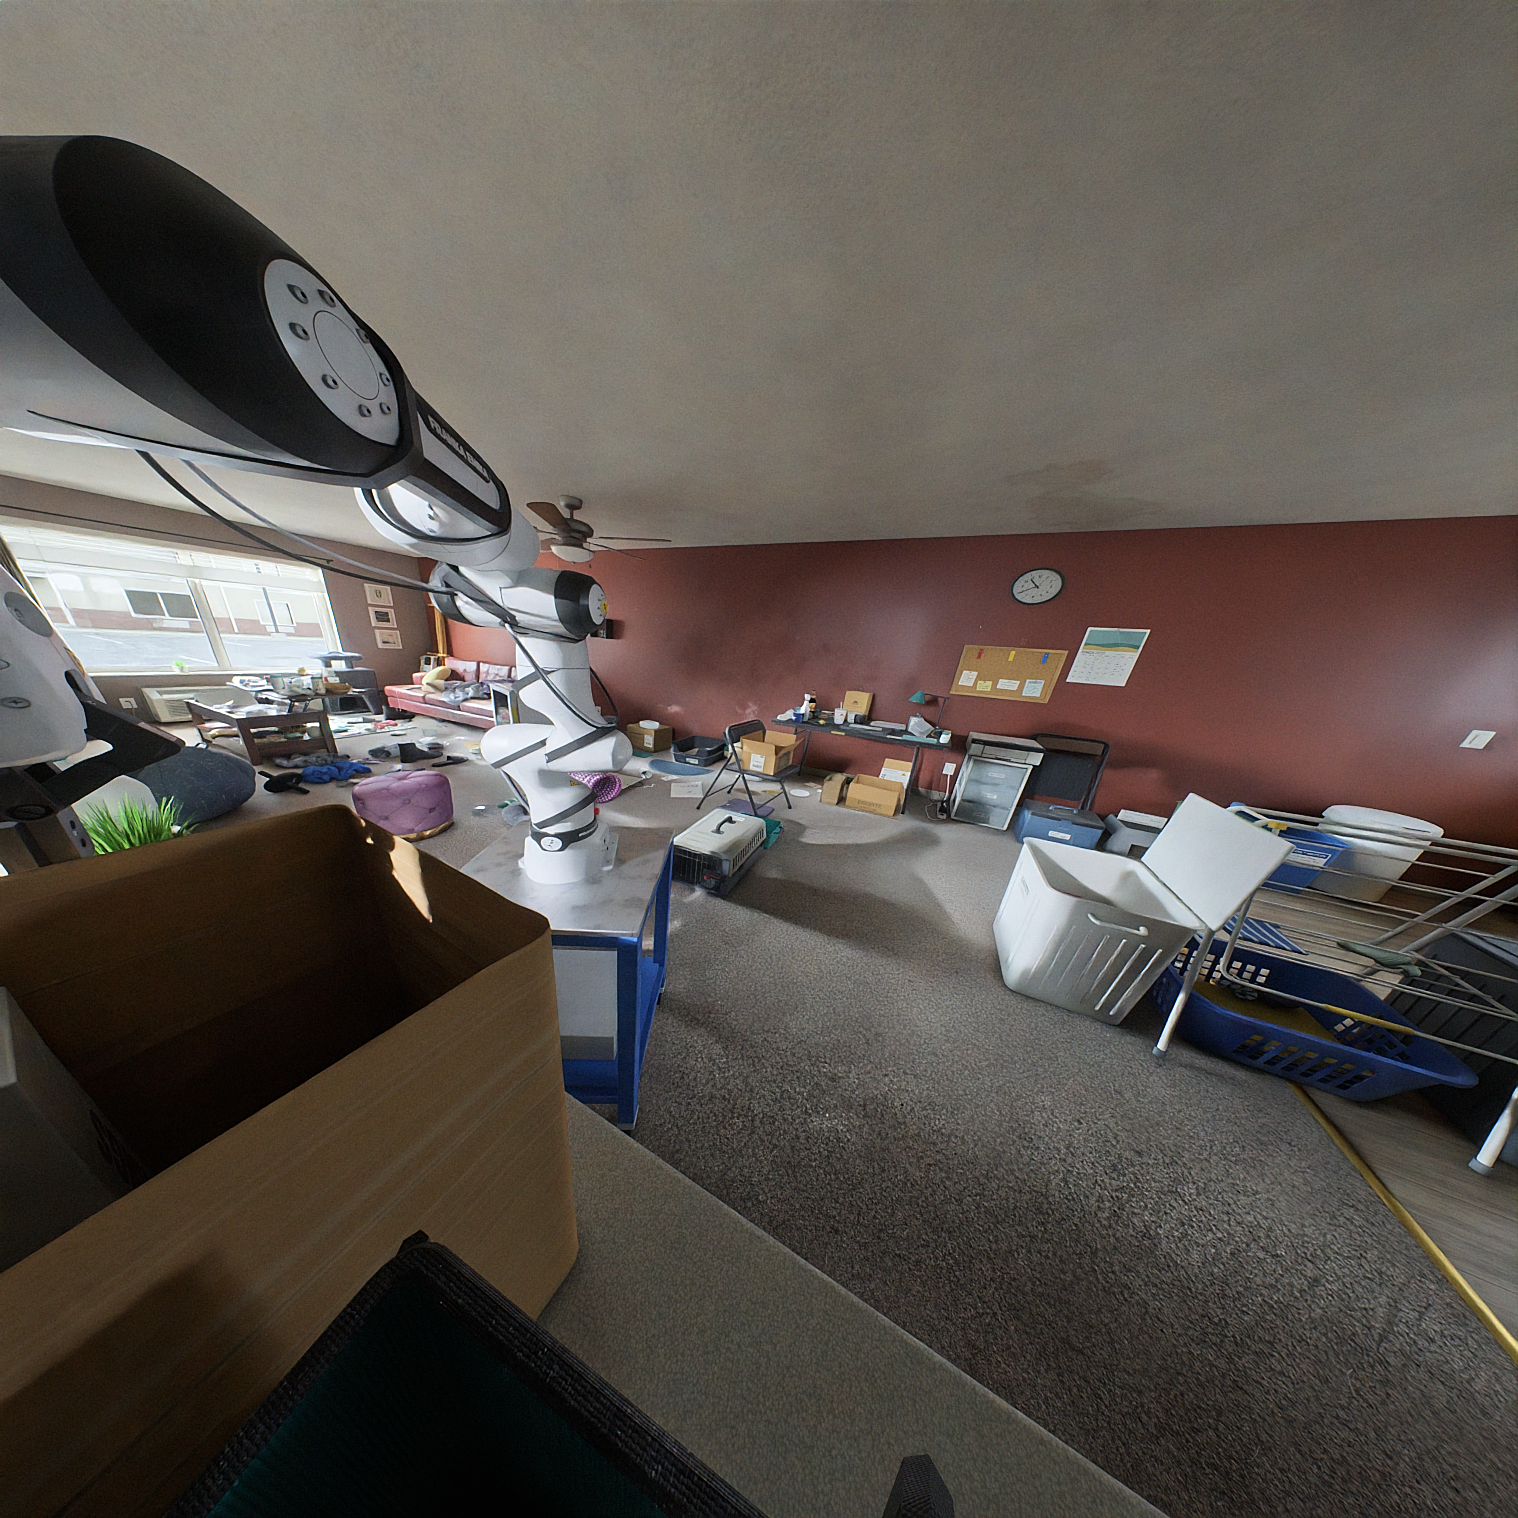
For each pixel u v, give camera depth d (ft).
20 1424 0.218
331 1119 0.312
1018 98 1.921
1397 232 2.359
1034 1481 0.588
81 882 0.524
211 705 10.271
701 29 1.780
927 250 2.664
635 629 12.964
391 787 6.189
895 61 1.832
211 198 0.429
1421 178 2.106
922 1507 0.203
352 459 0.612
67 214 0.371
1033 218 2.428
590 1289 0.731
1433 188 2.143
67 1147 0.420
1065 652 8.355
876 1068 3.474
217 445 0.562
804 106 2.006
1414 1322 2.286
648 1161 0.916
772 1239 0.812
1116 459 5.071
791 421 4.769
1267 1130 3.218
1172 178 2.184
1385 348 3.154
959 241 2.592
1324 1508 1.747
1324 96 1.841
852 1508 0.560
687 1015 3.837
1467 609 6.149
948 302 3.037
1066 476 5.610
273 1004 0.732
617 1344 0.676
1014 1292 2.286
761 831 6.504
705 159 2.256
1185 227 2.415
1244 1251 2.521
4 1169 0.390
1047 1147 2.993
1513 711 6.237
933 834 8.261
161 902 0.587
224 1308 0.286
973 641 9.050
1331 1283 2.413
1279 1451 1.870
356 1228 0.356
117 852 0.542
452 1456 0.353
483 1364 0.262
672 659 12.685
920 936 5.178
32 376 0.467
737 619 11.347
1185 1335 2.181
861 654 10.175
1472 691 6.347
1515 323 2.867
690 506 7.994
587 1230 0.803
